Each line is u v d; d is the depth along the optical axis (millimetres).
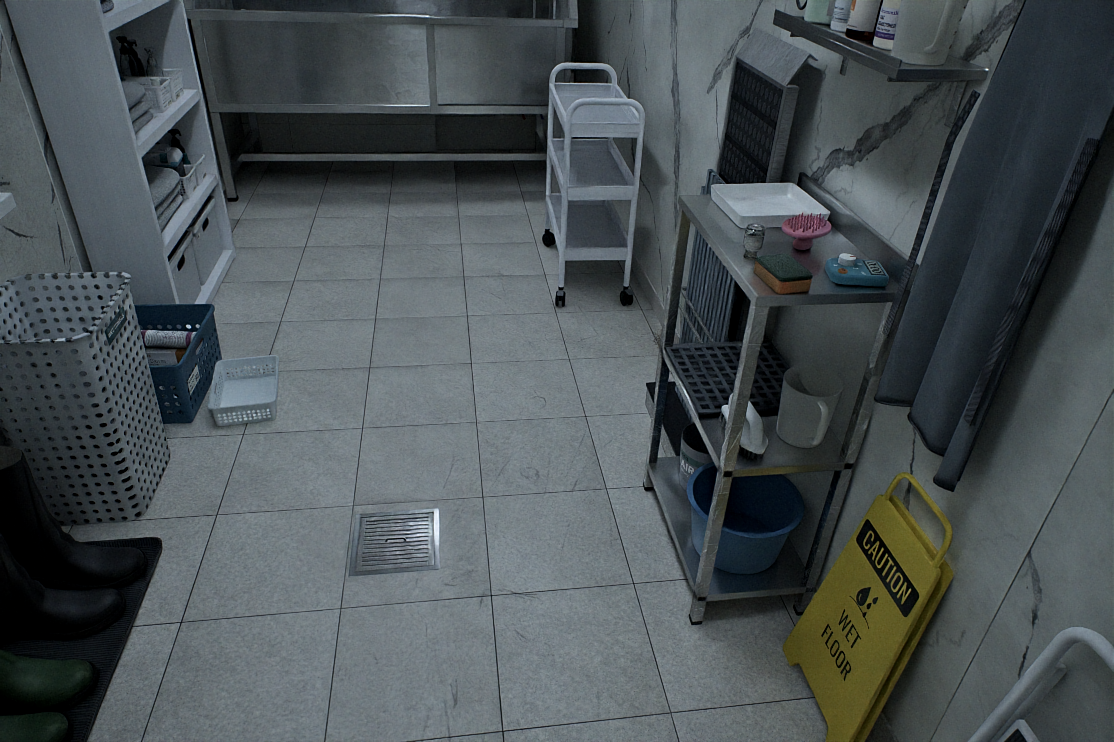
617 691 1637
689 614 1801
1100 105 923
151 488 2060
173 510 2037
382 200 3995
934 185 1198
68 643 1677
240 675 1633
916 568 1334
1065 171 998
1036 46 1023
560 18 3954
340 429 2360
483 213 3901
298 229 3634
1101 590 1002
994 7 1147
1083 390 1016
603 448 2332
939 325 1265
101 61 2168
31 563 1754
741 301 1975
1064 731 1076
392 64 3657
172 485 2118
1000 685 1198
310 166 4397
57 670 1559
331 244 3506
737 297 2001
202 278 3003
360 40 3581
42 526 1720
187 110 2816
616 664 1693
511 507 2098
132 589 1806
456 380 2611
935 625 1354
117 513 1973
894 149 1412
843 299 1346
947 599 1318
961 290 1183
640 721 1581
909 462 1409
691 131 2548
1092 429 1005
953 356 1192
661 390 1991
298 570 1881
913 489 1400
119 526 1981
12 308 1888
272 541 1958
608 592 1862
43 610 1654
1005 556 1174
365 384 2568
